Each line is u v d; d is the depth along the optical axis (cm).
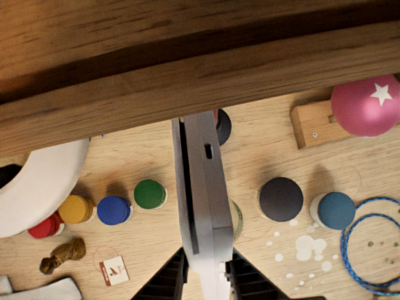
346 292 49.5
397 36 8.7
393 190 51.6
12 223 20.9
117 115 10.0
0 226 20.9
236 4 10.3
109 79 8.8
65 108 8.7
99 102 8.7
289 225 51.6
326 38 8.7
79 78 10.1
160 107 10.1
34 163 20.9
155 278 14.5
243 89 10.0
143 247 52.1
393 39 8.6
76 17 10.5
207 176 15.1
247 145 53.8
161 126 55.0
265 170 53.1
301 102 54.5
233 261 16.1
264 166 53.2
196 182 15.0
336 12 10.1
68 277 51.8
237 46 10.1
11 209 20.8
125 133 55.1
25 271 52.2
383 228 50.7
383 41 8.6
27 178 20.8
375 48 8.7
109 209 47.9
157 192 47.9
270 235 51.5
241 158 53.6
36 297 51.3
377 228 50.8
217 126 49.4
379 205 51.3
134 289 51.1
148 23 10.3
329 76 10.4
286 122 54.1
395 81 32.8
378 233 50.7
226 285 19.7
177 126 17.1
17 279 52.1
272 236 51.5
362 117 33.0
